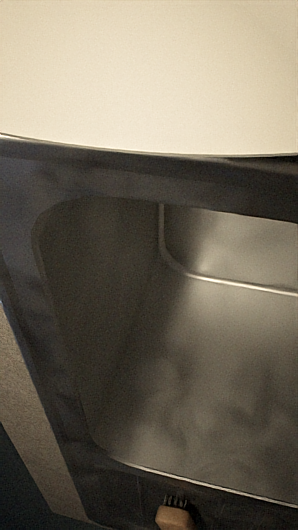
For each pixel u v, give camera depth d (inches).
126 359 26.54
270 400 25.49
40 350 19.16
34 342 18.84
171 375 27.05
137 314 27.05
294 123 4.66
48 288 16.14
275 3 4.89
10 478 64.95
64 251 16.52
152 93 5.36
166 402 26.49
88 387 22.24
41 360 19.75
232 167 10.39
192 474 24.71
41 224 14.41
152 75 5.39
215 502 26.66
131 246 23.40
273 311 27.47
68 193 12.59
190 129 5.15
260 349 26.72
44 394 21.89
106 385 24.86
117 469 26.44
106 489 30.08
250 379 26.15
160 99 5.32
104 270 20.62
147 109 5.35
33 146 11.69
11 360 20.81
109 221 19.86
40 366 20.11
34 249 14.78
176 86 5.29
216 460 24.78
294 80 4.72
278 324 27.10
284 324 27.04
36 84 5.49
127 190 11.89
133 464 25.45
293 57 4.76
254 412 25.40
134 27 5.48
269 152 4.73
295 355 26.21
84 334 20.14
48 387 21.36
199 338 27.63
